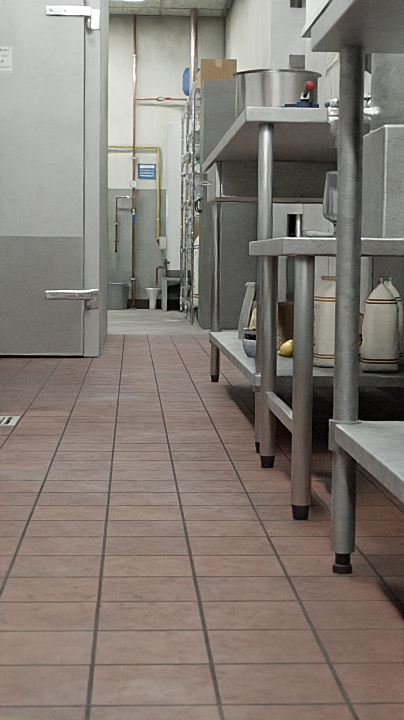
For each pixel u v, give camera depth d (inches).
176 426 157.32
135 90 504.18
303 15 396.02
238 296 372.43
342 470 83.81
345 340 83.17
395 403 185.23
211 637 69.98
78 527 98.02
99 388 201.74
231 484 117.39
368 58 207.44
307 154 172.34
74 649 67.57
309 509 106.07
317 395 194.94
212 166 191.13
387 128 105.09
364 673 64.17
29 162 257.63
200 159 385.04
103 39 284.98
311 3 285.97
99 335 266.82
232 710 58.71
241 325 192.96
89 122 260.89
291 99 157.61
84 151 260.41
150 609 75.41
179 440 145.30
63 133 257.59
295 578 83.11
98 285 263.48
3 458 130.99
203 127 369.84
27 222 258.51
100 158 265.38
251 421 162.95
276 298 125.69
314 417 167.79
